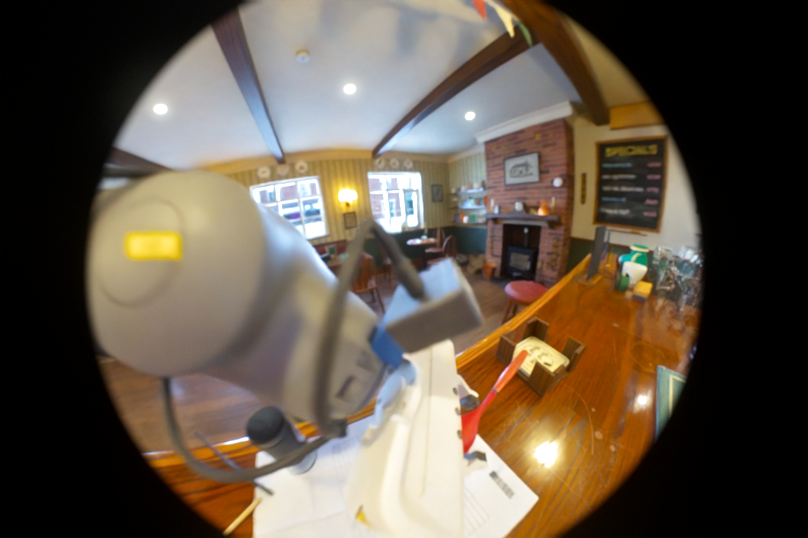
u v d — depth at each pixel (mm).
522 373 248
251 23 419
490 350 324
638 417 107
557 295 466
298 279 93
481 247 3951
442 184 4227
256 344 71
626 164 1172
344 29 648
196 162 1673
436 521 54
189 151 1364
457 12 538
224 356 53
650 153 879
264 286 64
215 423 879
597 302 381
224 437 796
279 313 79
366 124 2117
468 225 4143
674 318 208
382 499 54
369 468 76
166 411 51
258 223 65
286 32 563
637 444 83
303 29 579
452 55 930
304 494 122
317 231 3405
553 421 164
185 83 569
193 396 1058
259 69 780
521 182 2265
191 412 902
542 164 1902
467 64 987
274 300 75
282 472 142
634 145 1005
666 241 970
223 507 83
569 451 121
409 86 1365
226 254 52
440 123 2228
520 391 225
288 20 487
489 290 2715
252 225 62
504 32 625
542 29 441
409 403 109
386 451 78
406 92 1467
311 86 1159
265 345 74
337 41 737
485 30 643
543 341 296
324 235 3449
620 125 1011
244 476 52
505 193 2592
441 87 1320
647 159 933
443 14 564
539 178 1996
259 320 66
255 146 1954
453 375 168
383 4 499
